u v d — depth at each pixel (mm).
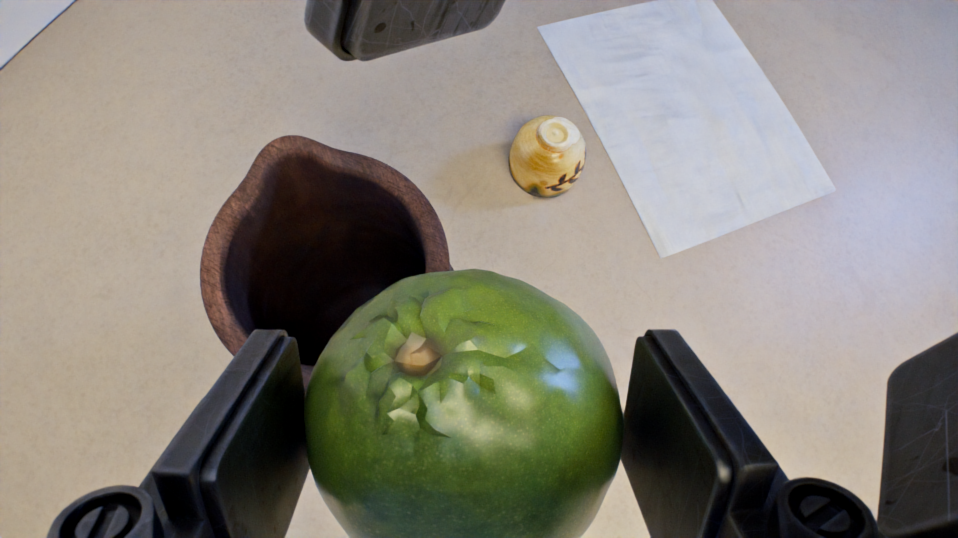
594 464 84
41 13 439
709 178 452
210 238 215
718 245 433
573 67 477
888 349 417
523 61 476
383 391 75
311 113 440
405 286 91
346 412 79
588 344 92
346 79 454
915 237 455
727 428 69
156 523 56
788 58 509
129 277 383
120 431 348
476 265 410
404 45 63
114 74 438
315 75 453
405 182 231
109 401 354
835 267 437
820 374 405
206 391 363
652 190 443
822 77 506
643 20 504
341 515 84
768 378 400
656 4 513
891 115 500
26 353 358
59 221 392
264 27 466
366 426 76
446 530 77
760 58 505
